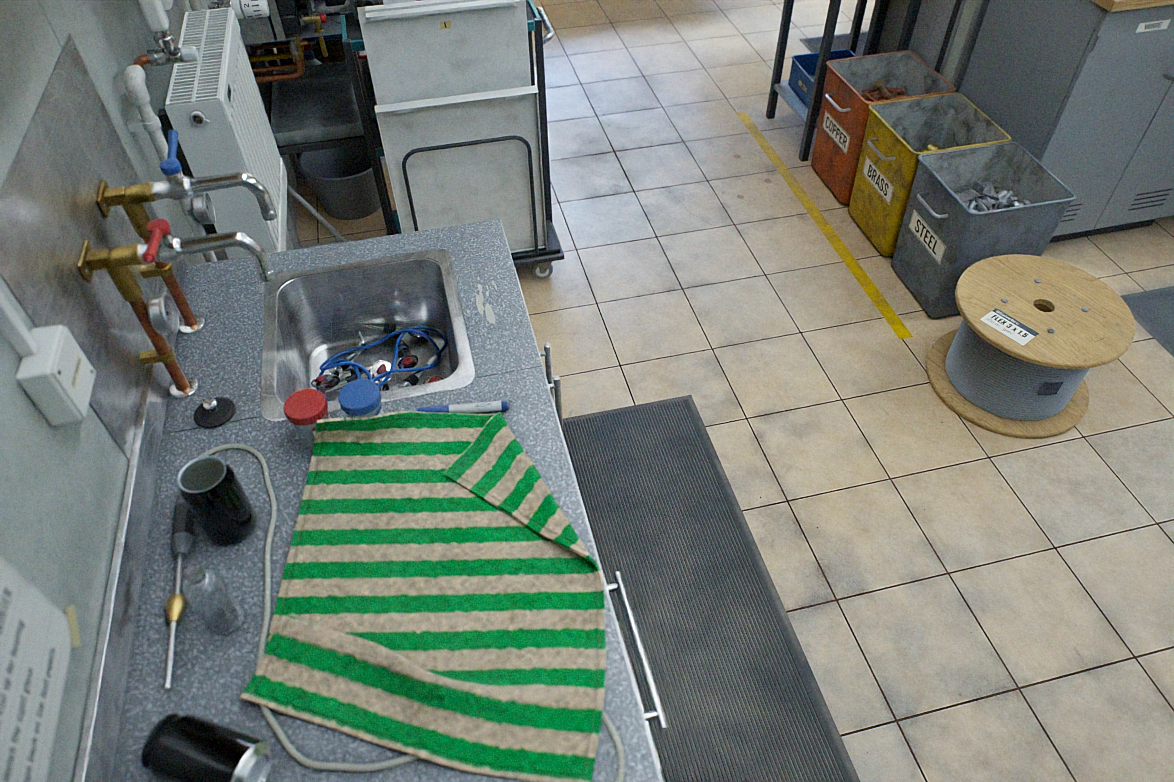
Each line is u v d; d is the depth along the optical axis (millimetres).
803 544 2086
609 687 941
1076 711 1792
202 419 1216
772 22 4184
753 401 2421
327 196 2969
